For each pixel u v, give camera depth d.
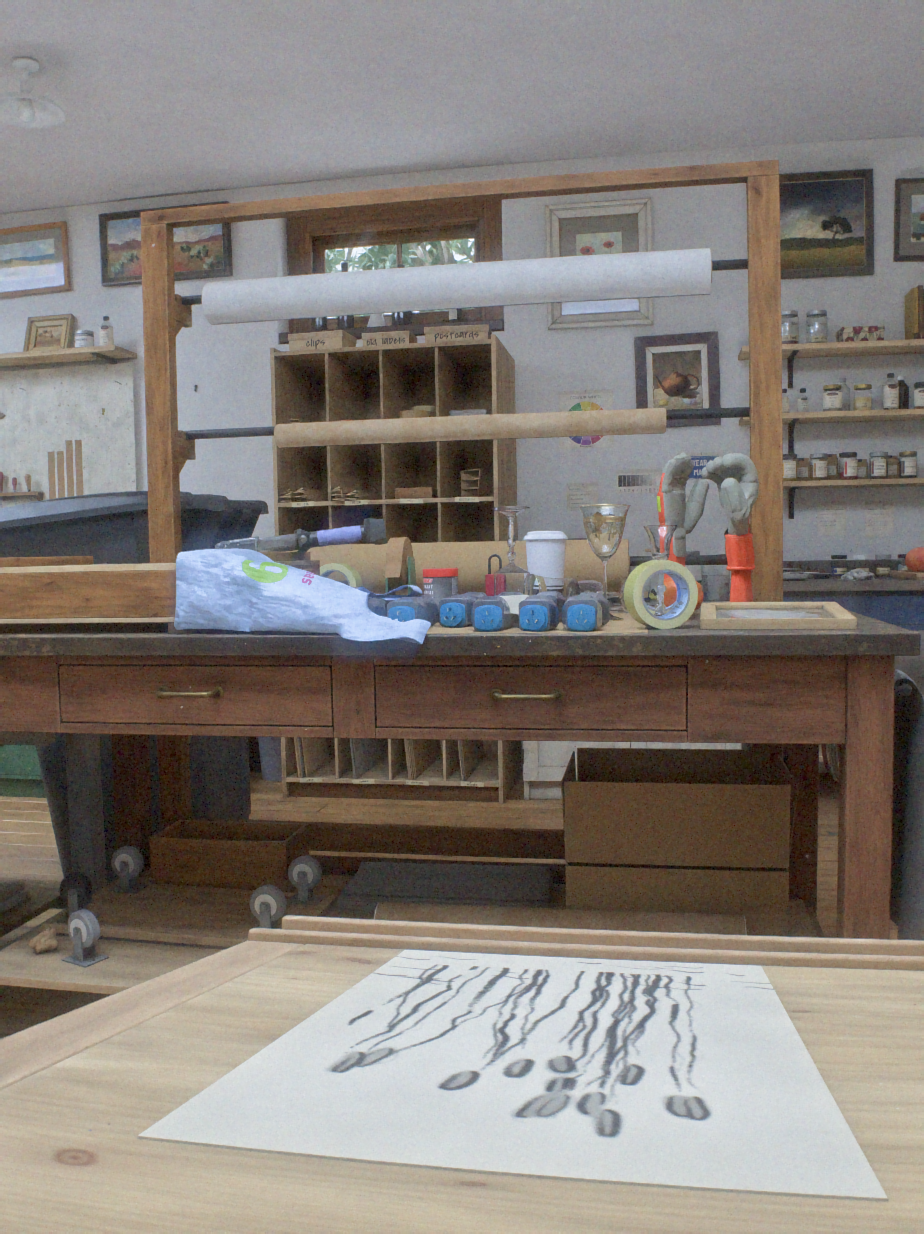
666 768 2.410
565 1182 0.210
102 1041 0.311
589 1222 0.191
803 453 4.468
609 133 4.280
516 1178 0.212
